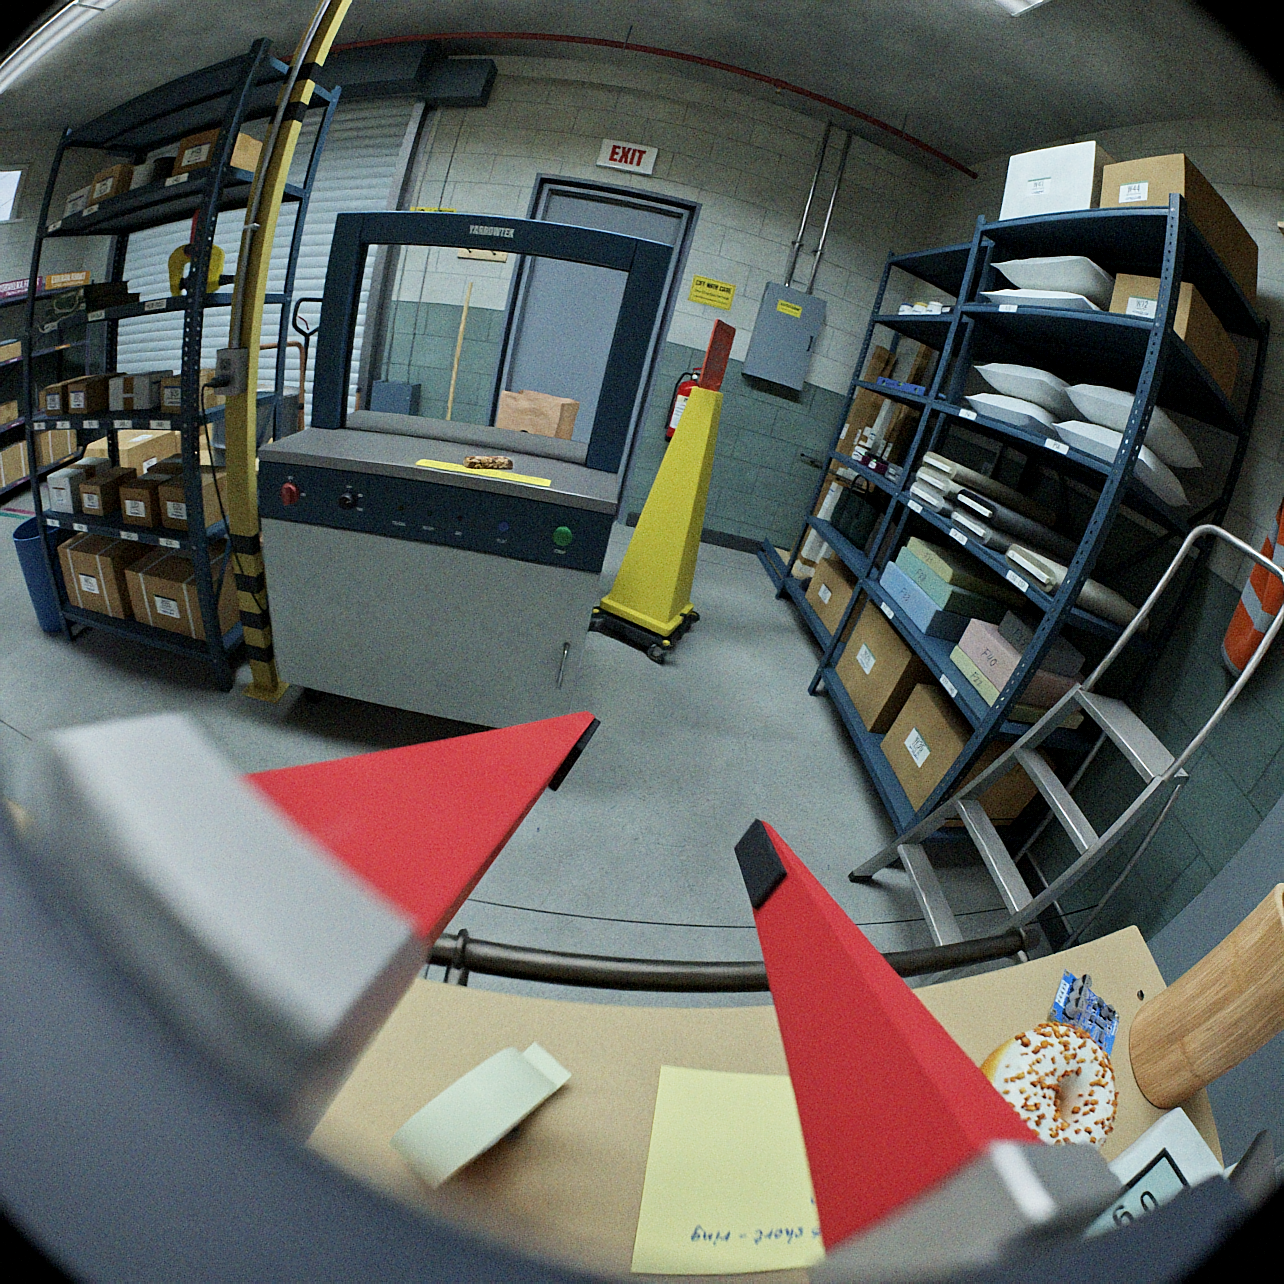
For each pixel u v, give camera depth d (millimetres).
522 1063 121
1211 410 753
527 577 1179
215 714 1274
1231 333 628
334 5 420
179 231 2000
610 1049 164
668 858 1304
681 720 1820
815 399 2992
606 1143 129
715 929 1139
